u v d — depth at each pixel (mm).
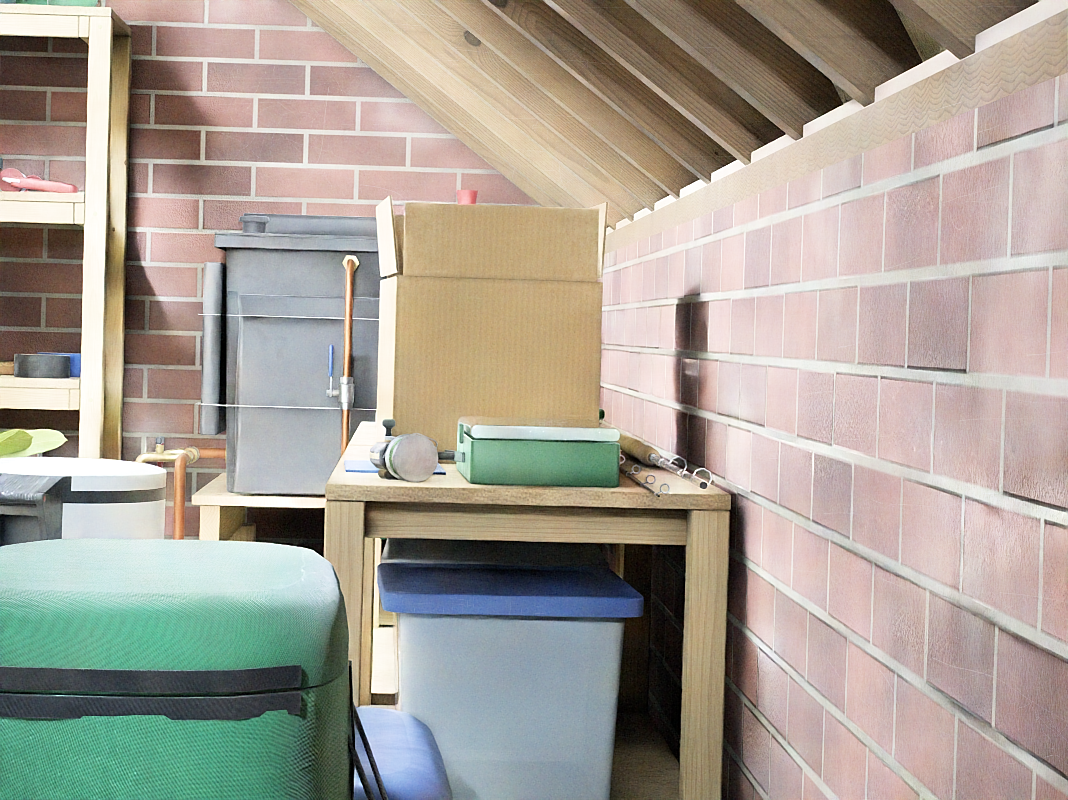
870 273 2181
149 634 1429
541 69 3781
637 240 4488
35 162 5756
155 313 5776
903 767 1978
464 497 2914
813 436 2465
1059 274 1541
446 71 4608
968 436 1780
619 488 2976
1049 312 1562
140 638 1427
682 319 3697
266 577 1582
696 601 2928
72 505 3366
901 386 2029
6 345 5763
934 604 1879
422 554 3534
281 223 5152
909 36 2164
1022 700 1603
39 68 5752
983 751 1707
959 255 1826
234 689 1433
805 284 2542
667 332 3911
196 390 5784
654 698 3955
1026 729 1591
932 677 1879
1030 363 1607
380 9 4562
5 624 1429
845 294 2304
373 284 5006
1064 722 1500
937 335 1895
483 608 2982
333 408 4959
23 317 5763
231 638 1438
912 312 1992
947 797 1816
